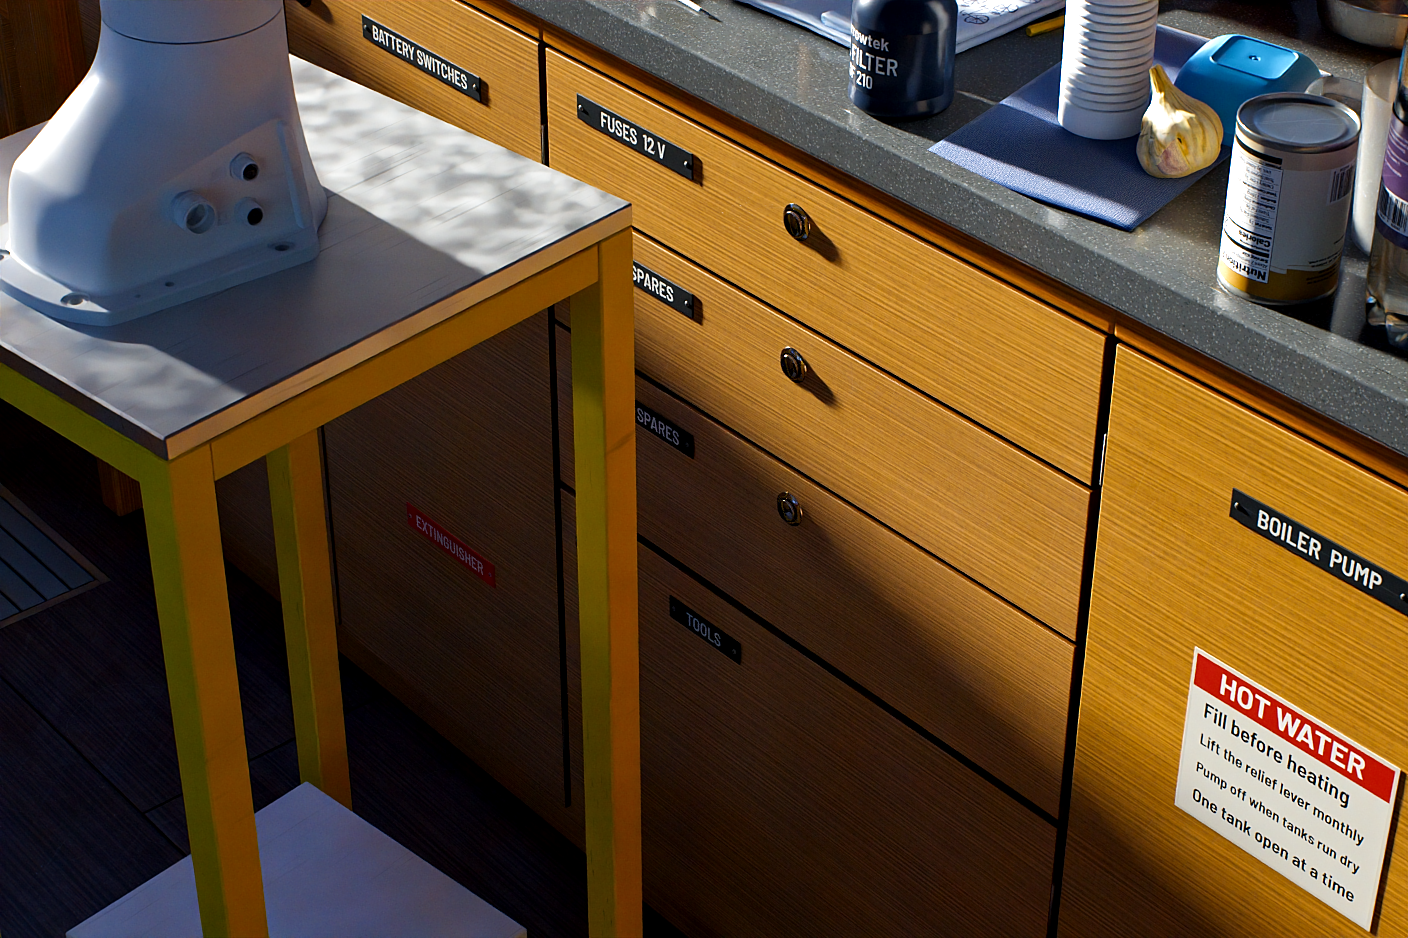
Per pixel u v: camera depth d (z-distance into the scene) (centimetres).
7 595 293.4
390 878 207.5
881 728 205.4
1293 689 168.2
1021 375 177.5
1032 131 182.4
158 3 154.7
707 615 219.0
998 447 182.1
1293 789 171.4
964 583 190.6
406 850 210.2
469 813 262.7
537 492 233.3
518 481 235.2
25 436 320.6
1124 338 168.5
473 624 251.8
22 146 176.1
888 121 184.3
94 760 269.5
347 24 229.3
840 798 213.5
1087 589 181.4
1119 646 179.8
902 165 177.1
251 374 151.7
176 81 156.9
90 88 159.5
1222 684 173.0
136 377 151.4
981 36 194.3
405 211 168.4
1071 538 179.6
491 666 252.1
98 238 156.0
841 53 193.8
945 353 182.8
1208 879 181.5
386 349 157.5
